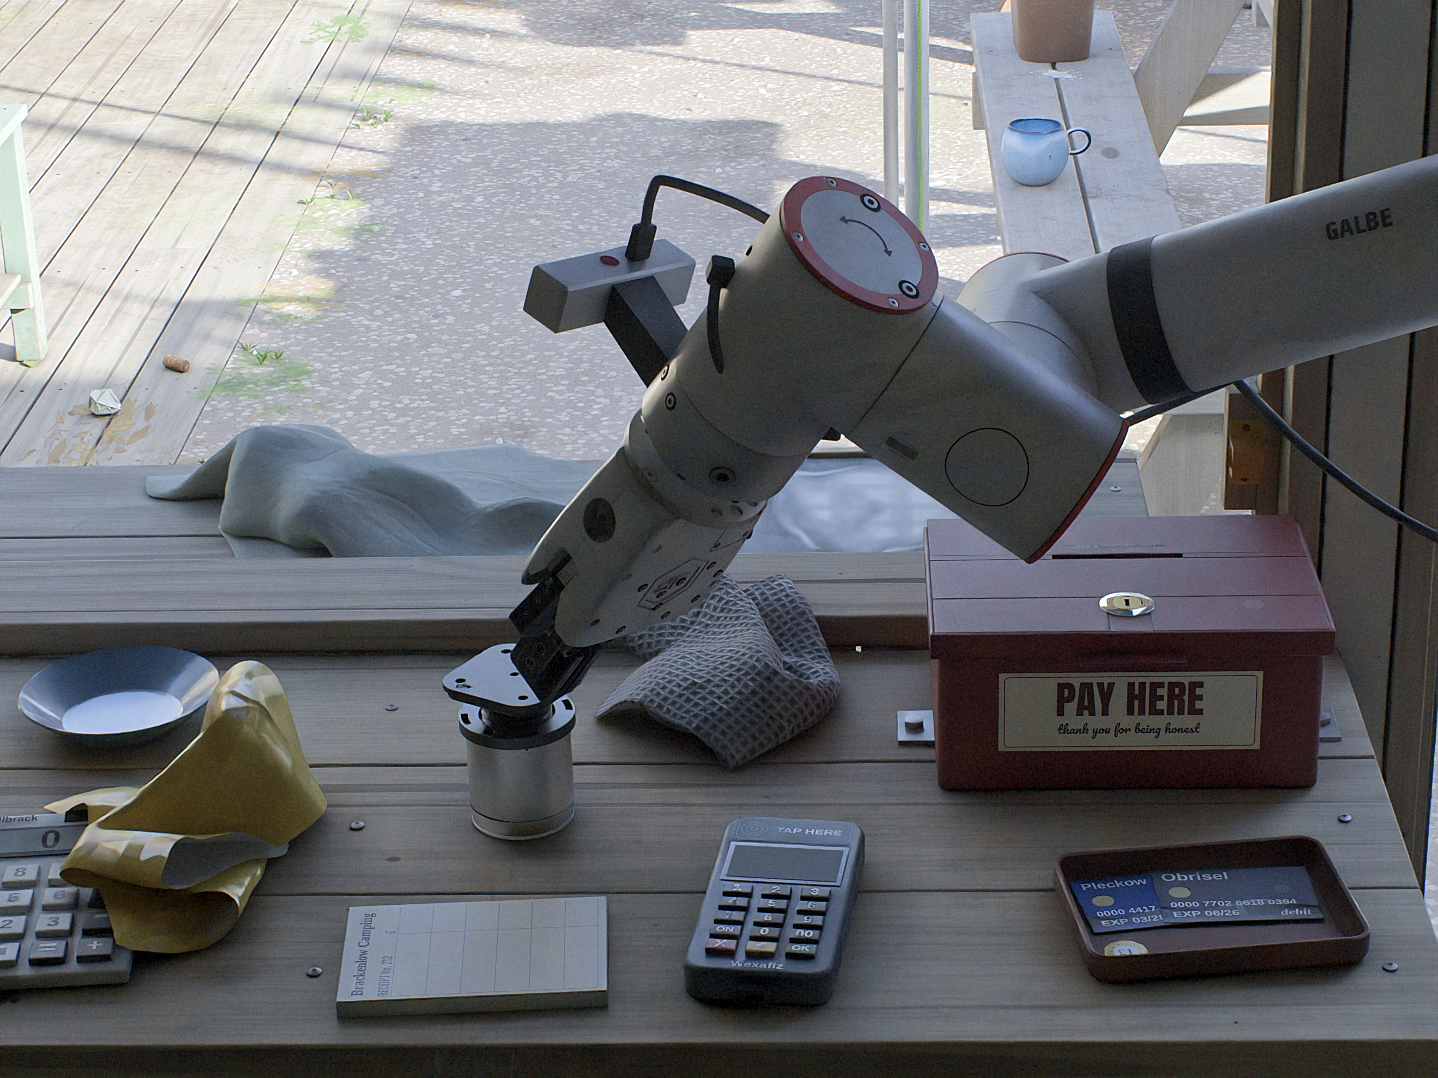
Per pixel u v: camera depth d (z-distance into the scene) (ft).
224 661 6.559
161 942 5.462
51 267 18.374
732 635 6.366
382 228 18.861
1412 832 6.663
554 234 18.670
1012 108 15.685
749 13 23.457
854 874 5.532
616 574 4.784
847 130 20.521
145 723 6.275
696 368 4.612
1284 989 5.268
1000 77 16.226
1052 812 5.860
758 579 6.691
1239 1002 5.235
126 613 6.622
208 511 7.324
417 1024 5.244
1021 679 5.837
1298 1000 5.235
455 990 5.278
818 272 4.407
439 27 23.332
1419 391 6.259
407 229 18.840
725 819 5.870
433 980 5.309
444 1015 5.267
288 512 6.979
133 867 5.493
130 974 5.417
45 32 23.540
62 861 5.702
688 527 4.777
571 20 23.414
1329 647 5.773
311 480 7.031
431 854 5.779
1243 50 22.085
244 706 5.814
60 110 21.522
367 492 7.045
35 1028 5.266
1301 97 6.094
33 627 6.586
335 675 6.483
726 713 6.075
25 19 23.921
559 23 23.341
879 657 6.489
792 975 5.225
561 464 7.507
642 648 6.484
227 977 5.399
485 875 5.702
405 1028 5.234
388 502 7.068
